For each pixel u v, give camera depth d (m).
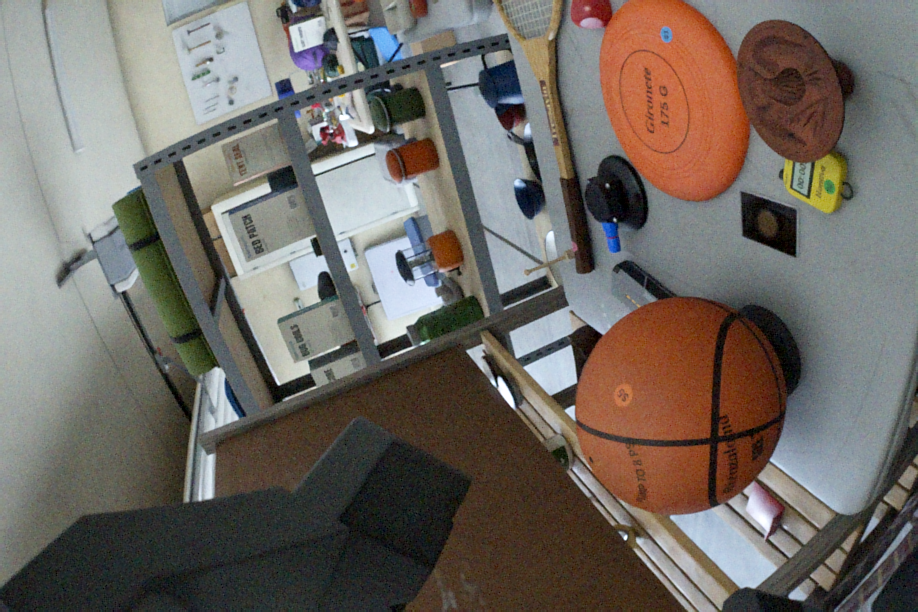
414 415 1.013
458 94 3.396
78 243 2.714
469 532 0.729
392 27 1.420
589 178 0.760
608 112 0.666
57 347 2.086
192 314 1.207
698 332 0.466
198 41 4.740
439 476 0.054
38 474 1.498
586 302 1.021
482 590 0.630
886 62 0.289
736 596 0.056
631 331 0.507
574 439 0.865
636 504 0.494
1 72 1.808
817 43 0.275
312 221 1.197
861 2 0.283
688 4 0.472
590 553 0.644
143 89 4.680
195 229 1.422
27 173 2.118
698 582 0.583
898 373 0.379
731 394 0.431
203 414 2.951
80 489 1.796
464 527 0.739
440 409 1.012
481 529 0.729
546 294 1.276
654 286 0.744
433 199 1.562
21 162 2.052
